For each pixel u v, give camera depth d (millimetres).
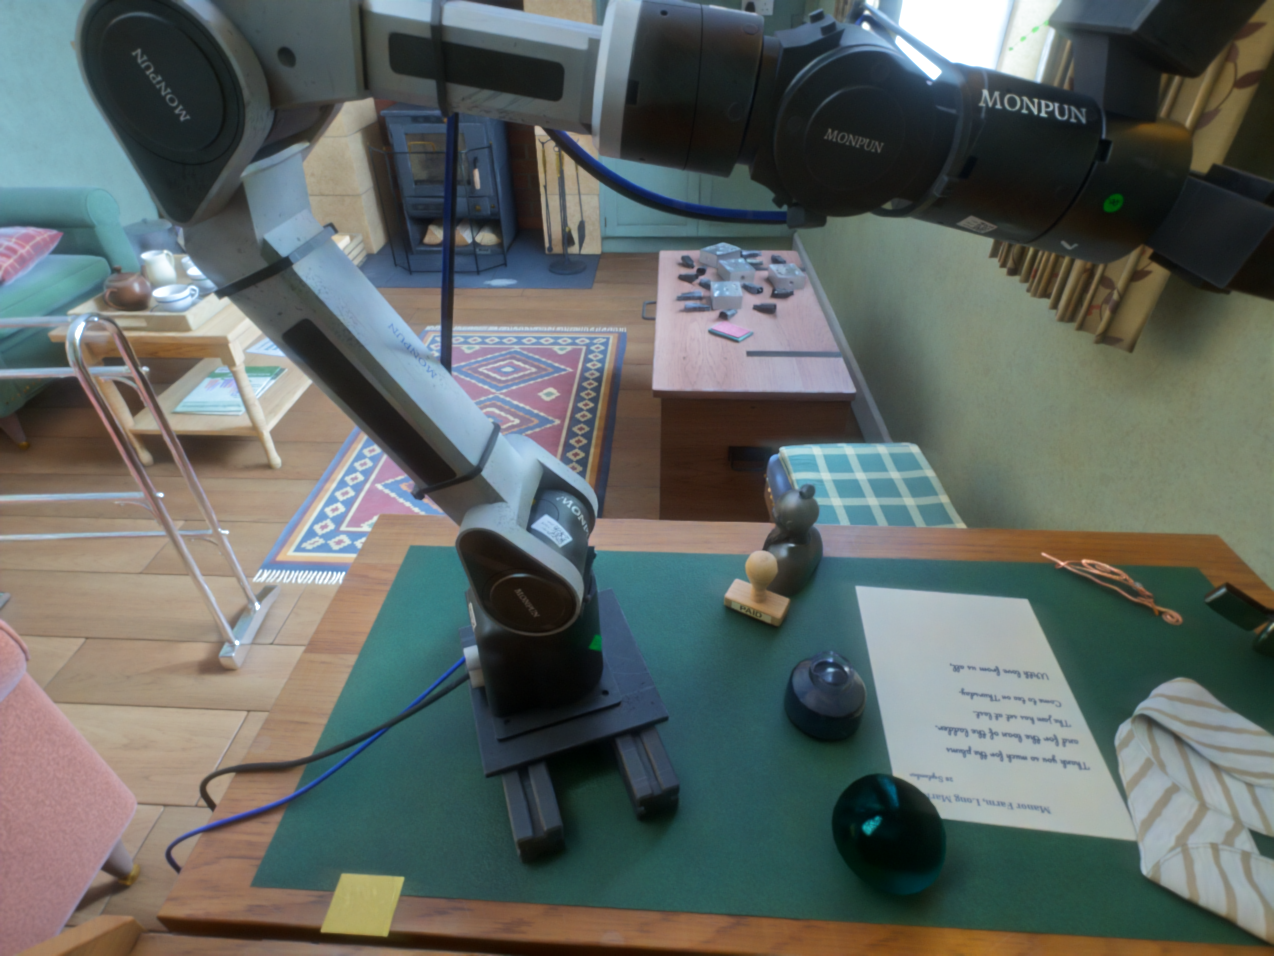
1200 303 820
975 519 1400
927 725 503
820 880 418
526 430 2204
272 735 507
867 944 390
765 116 256
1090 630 574
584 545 423
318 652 570
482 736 461
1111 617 585
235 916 408
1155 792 457
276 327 323
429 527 699
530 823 420
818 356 1593
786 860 428
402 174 3333
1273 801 451
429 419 353
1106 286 827
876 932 395
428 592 623
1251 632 569
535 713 470
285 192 314
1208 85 669
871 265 2155
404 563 655
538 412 2291
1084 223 266
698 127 255
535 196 3795
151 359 2682
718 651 562
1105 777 468
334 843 441
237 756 1312
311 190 3437
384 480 2001
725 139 258
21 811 874
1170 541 662
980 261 1401
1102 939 390
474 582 389
